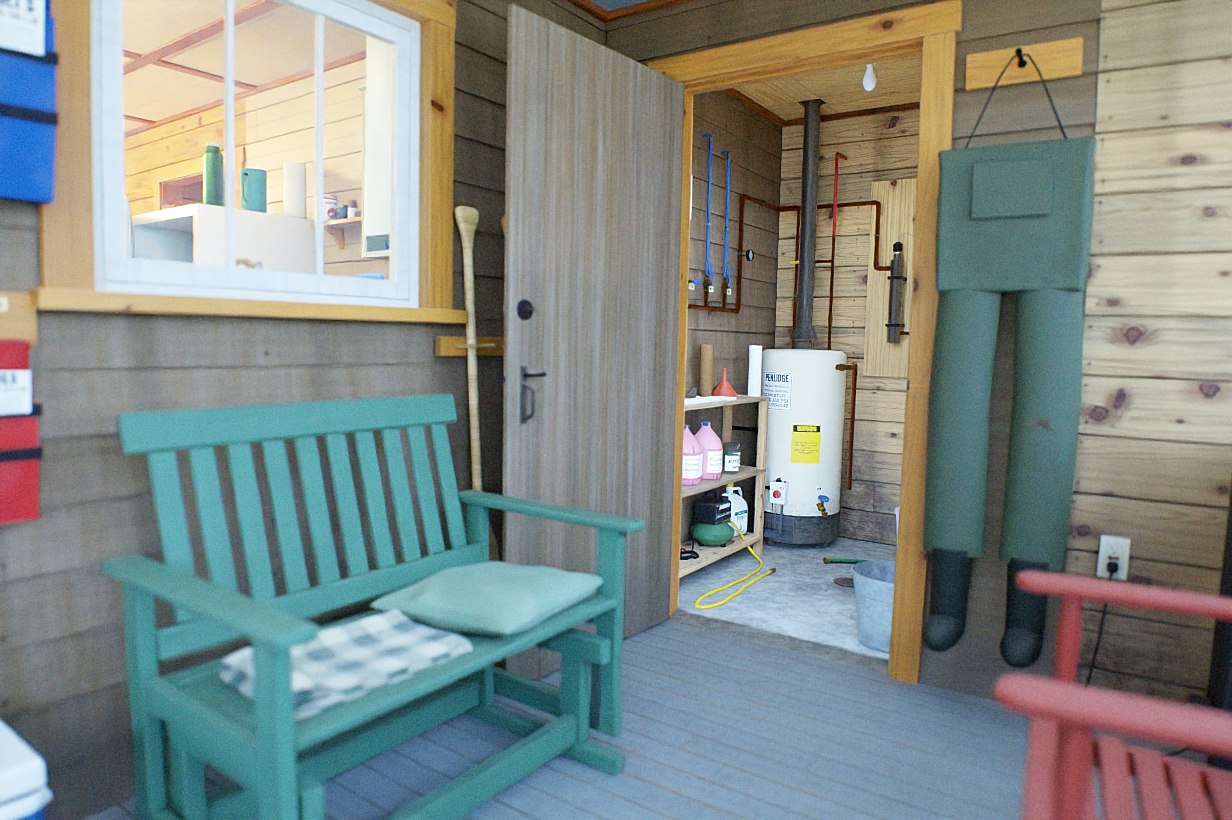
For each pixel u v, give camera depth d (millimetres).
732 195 3938
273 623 1169
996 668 2319
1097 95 2060
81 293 1524
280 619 1186
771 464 4037
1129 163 2029
